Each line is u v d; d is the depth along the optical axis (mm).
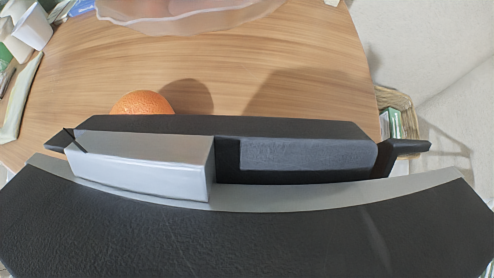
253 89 173
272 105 169
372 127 168
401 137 487
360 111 172
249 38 190
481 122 287
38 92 169
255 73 178
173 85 172
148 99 120
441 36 287
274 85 175
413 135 474
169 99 168
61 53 190
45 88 170
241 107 168
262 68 180
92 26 203
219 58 181
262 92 173
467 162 356
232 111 167
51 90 170
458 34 234
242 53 184
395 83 618
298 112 169
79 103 165
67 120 159
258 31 194
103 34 195
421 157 687
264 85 175
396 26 352
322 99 173
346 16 215
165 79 174
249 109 168
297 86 176
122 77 174
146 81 173
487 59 212
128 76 175
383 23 364
